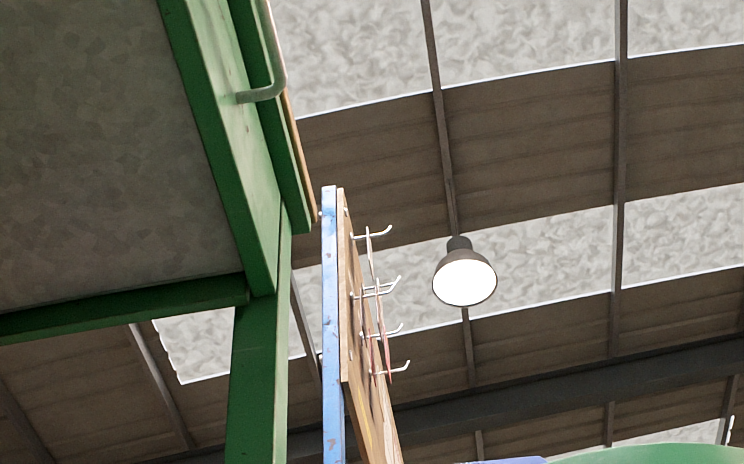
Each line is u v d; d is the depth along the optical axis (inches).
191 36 23.20
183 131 26.13
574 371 355.99
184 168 27.18
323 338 55.30
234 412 28.46
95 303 31.35
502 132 277.33
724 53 261.63
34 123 25.41
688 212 312.50
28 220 28.22
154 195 27.89
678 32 255.75
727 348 353.33
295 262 303.65
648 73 265.01
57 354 316.45
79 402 336.52
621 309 343.90
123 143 26.28
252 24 28.45
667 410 396.20
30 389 328.35
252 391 28.84
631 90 269.43
